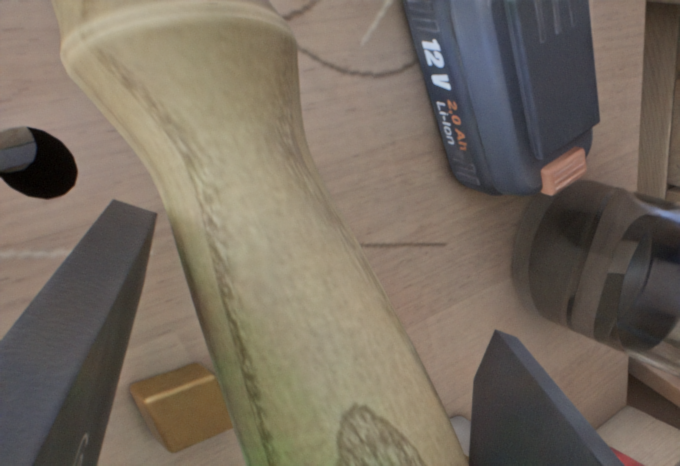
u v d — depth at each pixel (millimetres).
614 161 366
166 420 214
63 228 182
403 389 83
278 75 70
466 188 290
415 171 265
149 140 67
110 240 62
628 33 328
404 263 281
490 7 211
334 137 232
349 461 79
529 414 88
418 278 291
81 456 51
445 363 330
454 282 310
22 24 158
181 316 218
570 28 230
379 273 273
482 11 211
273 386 75
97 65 63
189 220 70
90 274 54
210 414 226
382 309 82
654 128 479
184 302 217
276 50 70
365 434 79
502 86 229
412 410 84
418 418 84
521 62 222
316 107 222
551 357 403
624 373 491
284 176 72
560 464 79
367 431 79
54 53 165
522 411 90
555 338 398
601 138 348
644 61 455
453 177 282
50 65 165
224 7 63
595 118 261
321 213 76
